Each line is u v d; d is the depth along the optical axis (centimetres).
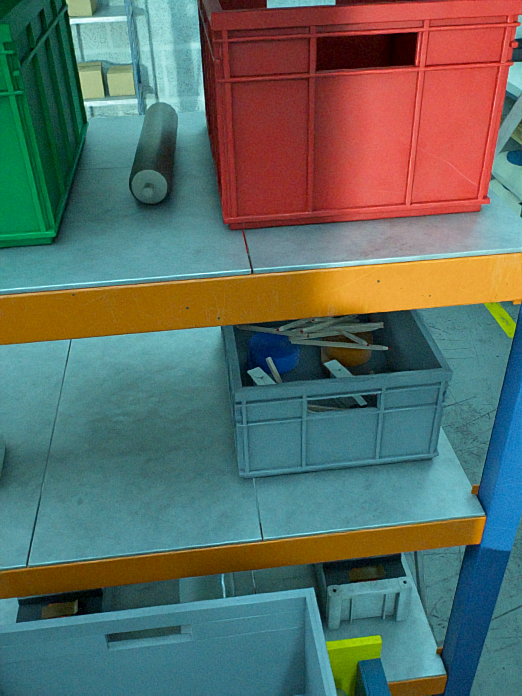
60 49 88.4
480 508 94.5
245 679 87.6
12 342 69.0
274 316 70.9
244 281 68.1
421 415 97.1
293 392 91.1
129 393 117.8
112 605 129.4
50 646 79.2
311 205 73.8
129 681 84.9
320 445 98.2
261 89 66.7
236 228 74.9
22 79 63.9
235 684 87.9
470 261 69.9
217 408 113.8
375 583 121.2
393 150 71.9
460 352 288.9
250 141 69.5
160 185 79.8
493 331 301.1
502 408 86.0
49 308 67.3
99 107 347.5
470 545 101.5
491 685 171.5
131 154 96.5
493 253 69.9
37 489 99.9
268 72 65.9
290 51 65.0
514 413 83.0
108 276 67.3
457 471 100.4
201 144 99.2
